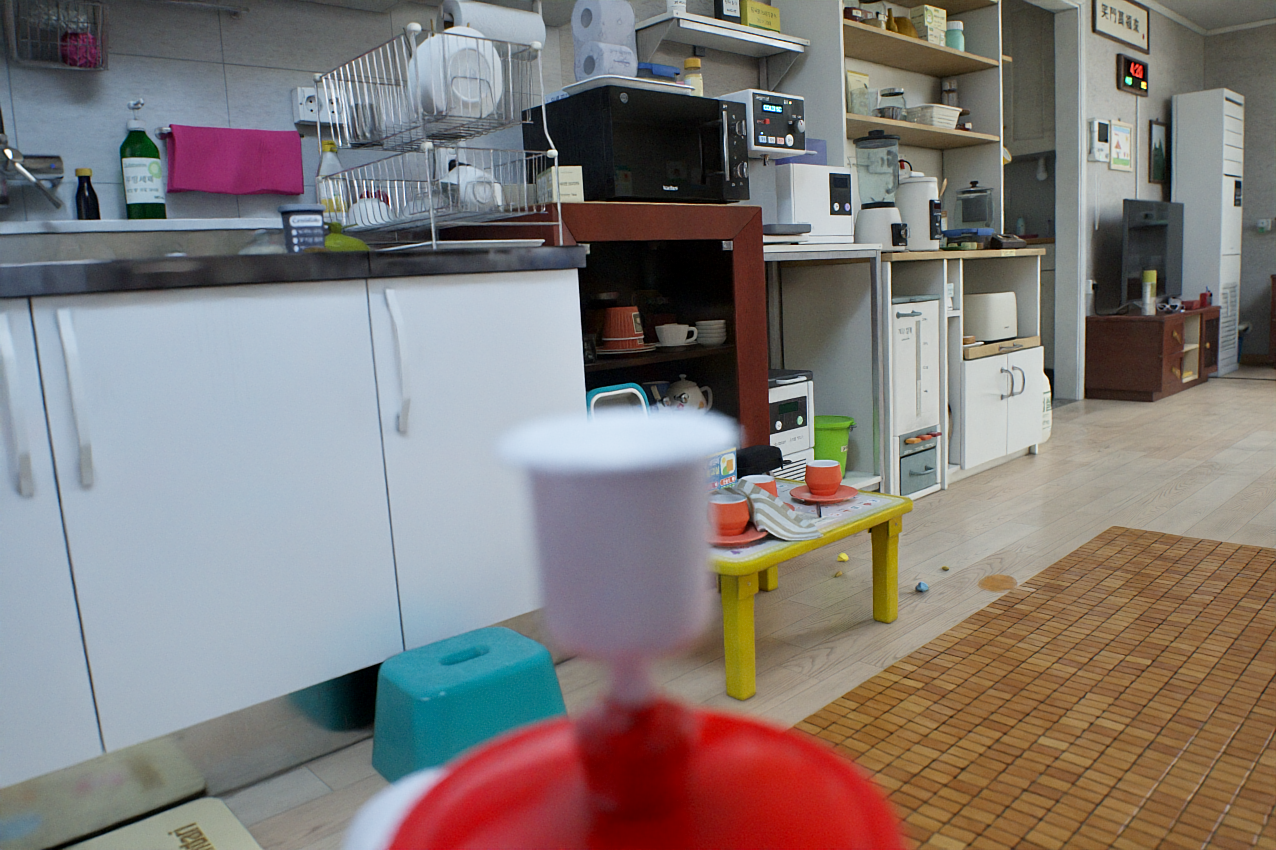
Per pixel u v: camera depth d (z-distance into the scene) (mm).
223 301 1308
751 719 468
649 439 342
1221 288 5452
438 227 1950
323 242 1493
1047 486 3101
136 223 1666
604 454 316
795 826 361
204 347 1296
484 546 1651
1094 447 3689
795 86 2936
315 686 1523
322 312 1411
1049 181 5271
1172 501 2810
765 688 1713
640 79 1991
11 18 1509
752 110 2306
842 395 2985
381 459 1500
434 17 2160
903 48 3147
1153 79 5400
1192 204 5476
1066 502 2881
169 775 1370
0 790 1215
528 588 1726
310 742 1524
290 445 1394
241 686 1370
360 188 2073
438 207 1857
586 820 363
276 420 1376
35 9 1544
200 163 1778
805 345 3066
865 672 1753
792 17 2902
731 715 474
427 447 1556
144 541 1261
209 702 1338
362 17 2039
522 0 2143
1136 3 5090
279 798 1414
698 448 324
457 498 1604
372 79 2069
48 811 1258
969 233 3362
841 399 2990
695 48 2749
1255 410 4311
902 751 1443
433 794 413
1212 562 2216
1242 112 5539
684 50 2734
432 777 539
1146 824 1202
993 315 3366
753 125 2313
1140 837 1175
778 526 1749
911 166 3573
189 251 1742
